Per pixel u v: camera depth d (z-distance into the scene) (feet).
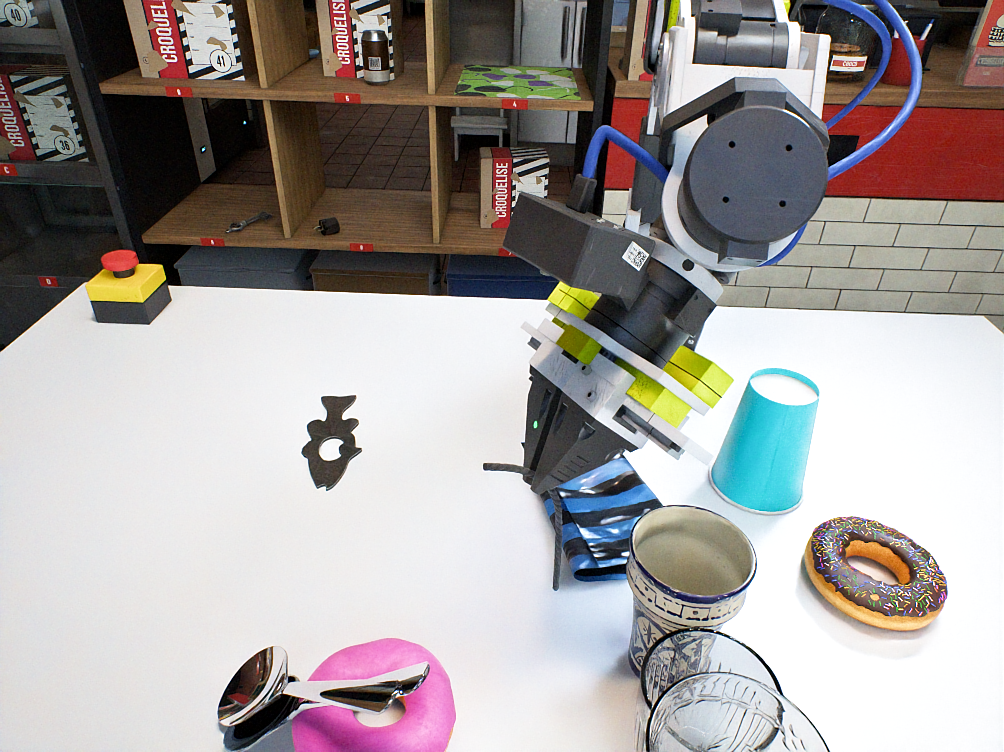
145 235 6.324
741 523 2.085
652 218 2.394
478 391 2.615
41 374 2.626
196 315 3.031
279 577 1.870
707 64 1.280
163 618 1.754
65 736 1.504
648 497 2.114
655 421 1.167
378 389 2.607
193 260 6.813
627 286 1.171
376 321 3.033
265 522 2.033
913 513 2.143
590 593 1.855
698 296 1.266
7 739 1.496
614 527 1.997
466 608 1.804
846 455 2.365
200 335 2.893
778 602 1.849
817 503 2.166
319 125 15.449
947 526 2.101
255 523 2.029
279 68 5.904
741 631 1.770
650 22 1.941
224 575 1.870
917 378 2.777
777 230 1.028
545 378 1.431
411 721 1.424
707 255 1.196
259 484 2.165
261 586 1.843
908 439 2.448
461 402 2.554
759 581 1.905
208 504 2.087
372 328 2.982
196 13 5.594
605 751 1.508
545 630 1.755
